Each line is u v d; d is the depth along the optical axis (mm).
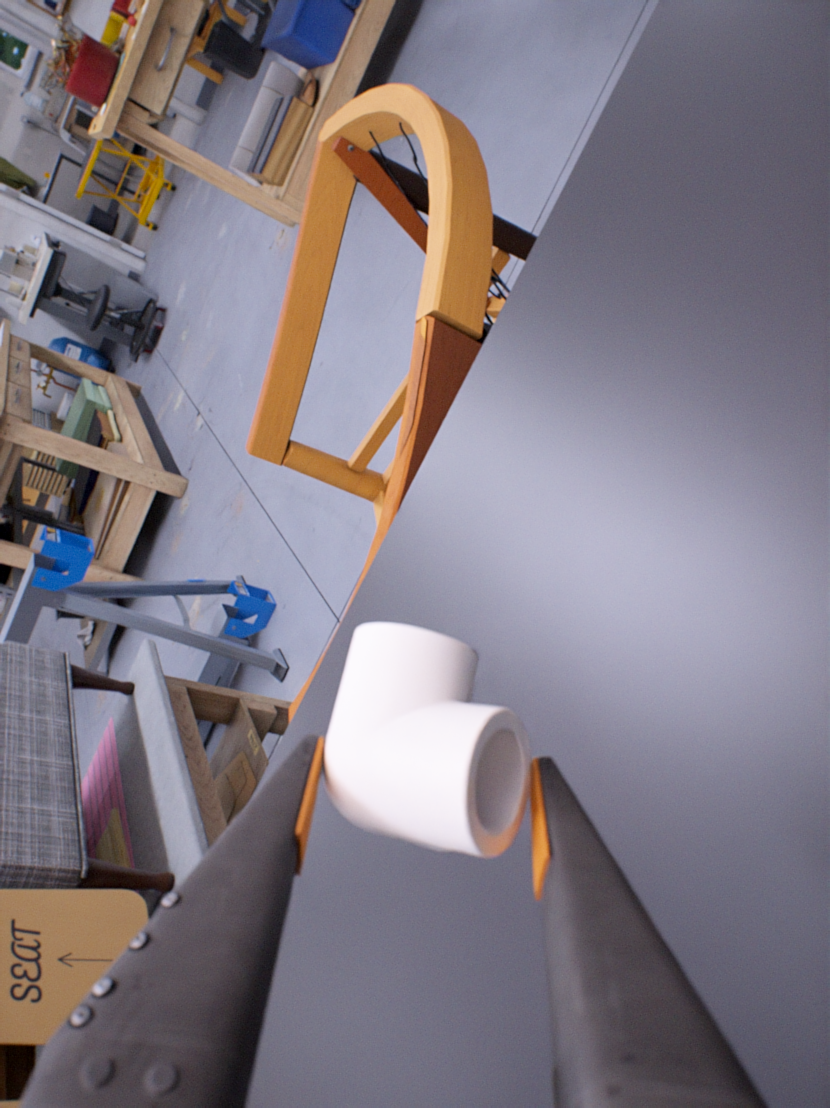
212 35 5215
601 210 518
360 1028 480
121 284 5542
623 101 533
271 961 158
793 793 311
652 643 386
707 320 417
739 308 402
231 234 4498
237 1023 139
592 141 549
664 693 372
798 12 427
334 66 3025
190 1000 140
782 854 308
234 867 167
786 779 315
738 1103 132
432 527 573
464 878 444
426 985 445
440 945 445
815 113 398
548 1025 372
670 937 335
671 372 427
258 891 162
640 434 433
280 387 1296
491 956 412
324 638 2250
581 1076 136
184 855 1480
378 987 477
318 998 522
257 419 1315
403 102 842
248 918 156
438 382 678
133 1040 133
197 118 6278
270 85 3260
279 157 3089
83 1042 132
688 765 352
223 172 2993
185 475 3859
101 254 6407
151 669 1955
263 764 1926
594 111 1910
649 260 467
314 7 2928
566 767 408
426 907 463
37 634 5794
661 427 422
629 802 371
